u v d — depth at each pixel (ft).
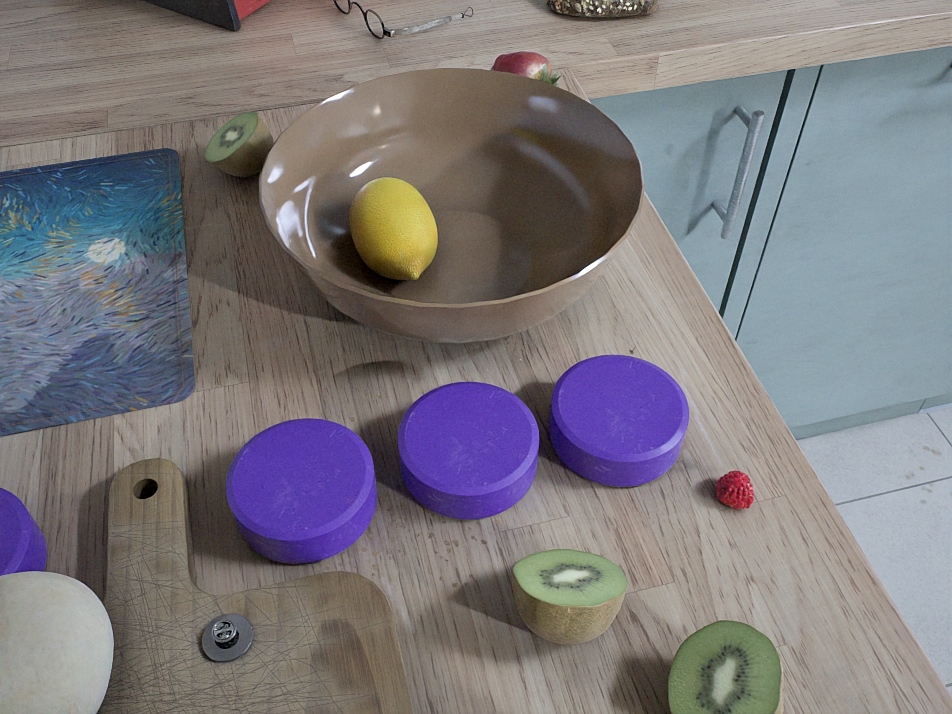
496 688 1.493
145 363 1.953
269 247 2.206
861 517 5.163
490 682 1.500
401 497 1.736
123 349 1.980
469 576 1.623
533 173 2.254
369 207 2.006
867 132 3.467
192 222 2.266
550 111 2.193
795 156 3.463
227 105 2.607
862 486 5.301
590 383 1.799
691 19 2.940
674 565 1.643
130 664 1.457
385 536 1.680
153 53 2.792
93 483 1.755
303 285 2.119
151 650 1.473
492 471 1.659
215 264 2.165
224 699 1.420
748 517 1.709
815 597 1.602
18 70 2.725
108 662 1.391
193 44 2.827
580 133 2.156
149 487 1.714
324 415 1.866
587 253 2.060
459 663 1.521
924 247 4.083
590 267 1.752
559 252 2.112
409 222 1.987
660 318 2.052
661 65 2.840
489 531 1.688
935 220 3.962
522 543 1.671
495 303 1.689
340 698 1.422
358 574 1.566
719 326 2.036
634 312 2.064
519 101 2.222
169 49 2.807
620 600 1.475
